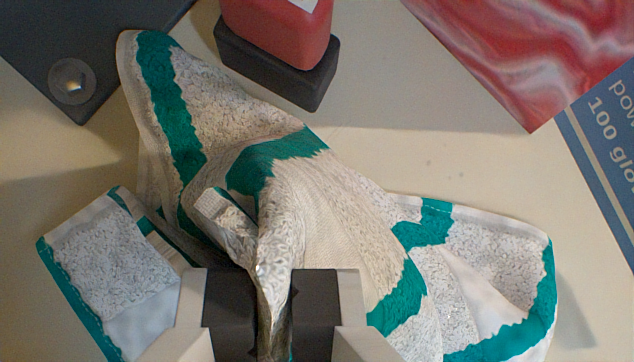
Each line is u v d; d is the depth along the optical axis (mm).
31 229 245
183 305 101
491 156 265
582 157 261
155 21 242
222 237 106
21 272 245
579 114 246
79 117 240
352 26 256
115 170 247
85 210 232
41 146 244
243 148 158
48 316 247
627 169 237
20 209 244
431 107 261
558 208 270
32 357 247
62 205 246
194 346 96
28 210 244
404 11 258
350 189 190
